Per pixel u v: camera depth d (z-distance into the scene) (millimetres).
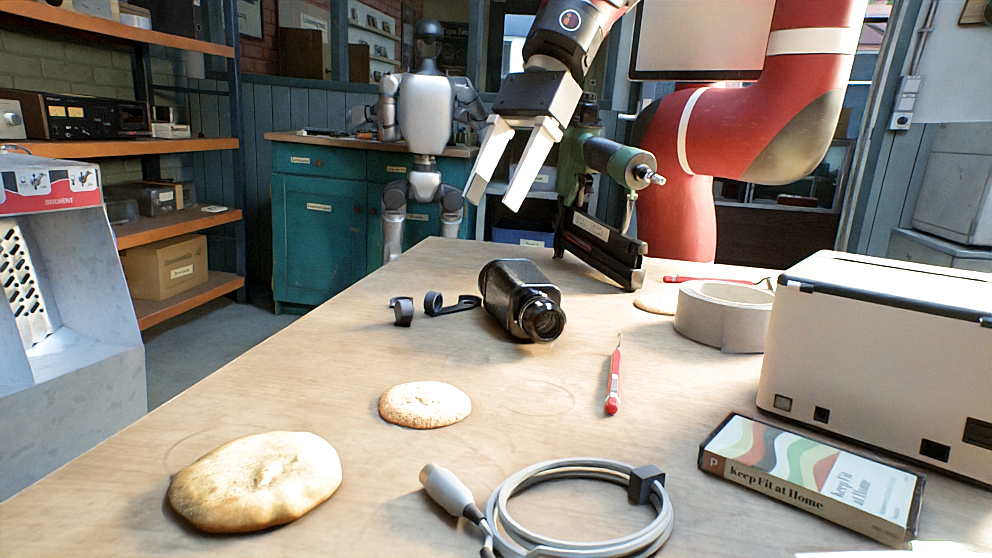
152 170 3109
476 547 331
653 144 1037
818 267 511
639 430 464
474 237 3000
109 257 1502
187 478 355
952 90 2830
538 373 550
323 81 3267
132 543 325
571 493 382
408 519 349
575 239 944
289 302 3063
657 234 1128
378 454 409
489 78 7126
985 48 2786
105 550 321
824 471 401
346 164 2825
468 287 799
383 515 351
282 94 3328
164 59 3234
